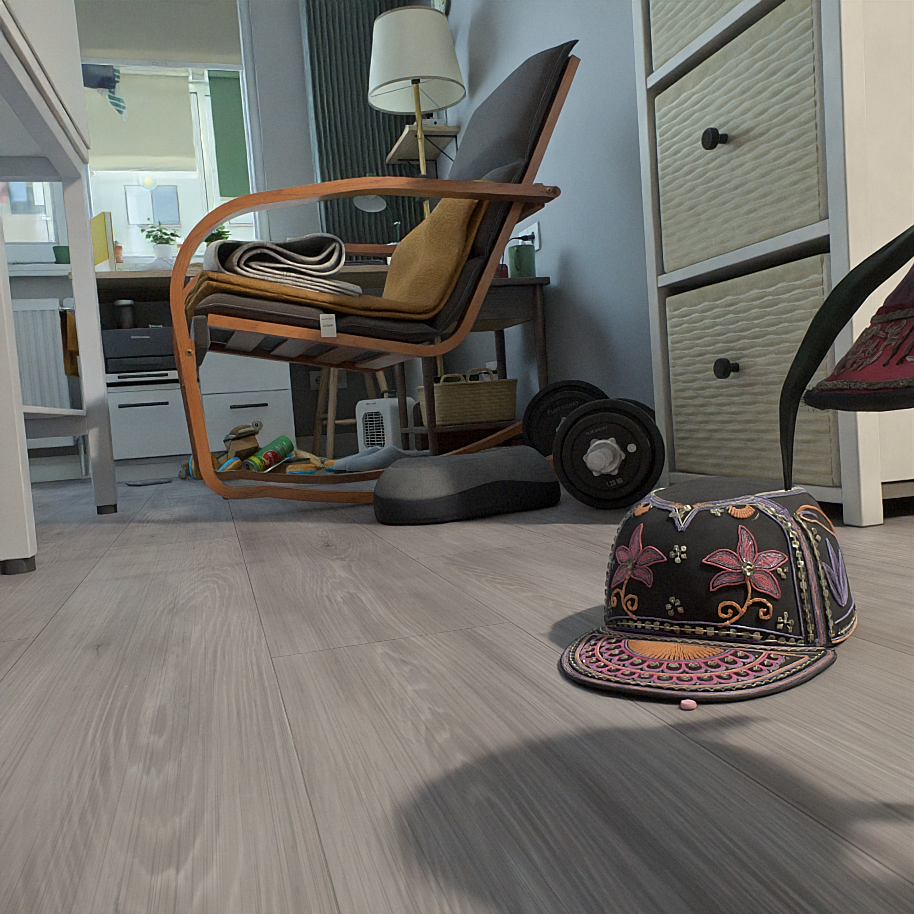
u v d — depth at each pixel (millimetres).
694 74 1287
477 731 474
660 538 583
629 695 513
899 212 1039
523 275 2586
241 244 1741
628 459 1328
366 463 2504
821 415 1088
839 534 996
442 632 688
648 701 501
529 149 1842
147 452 3118
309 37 3737
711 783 392
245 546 1253
